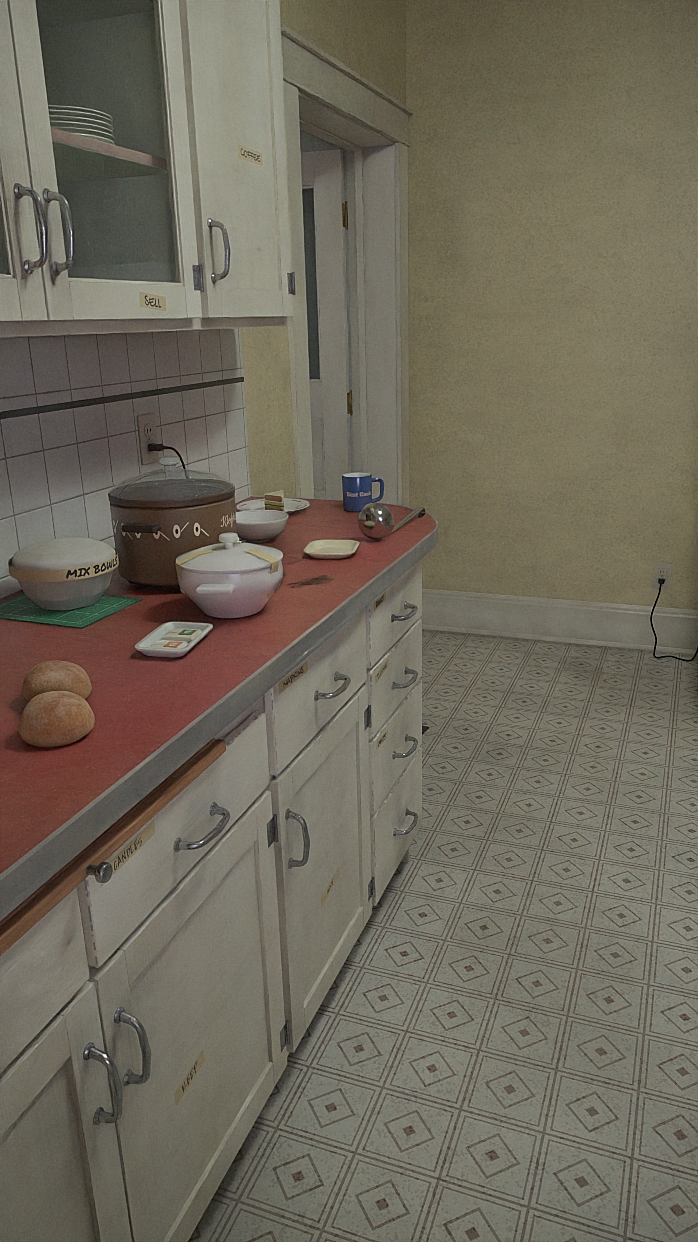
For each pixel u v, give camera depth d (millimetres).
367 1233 1453
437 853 2476
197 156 1633
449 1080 1739
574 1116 1653
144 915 1120
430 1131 1631
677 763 2929
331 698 1587
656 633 3886
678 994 1940
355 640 1757
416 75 3556
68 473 1859
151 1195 1202
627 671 3690
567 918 2194
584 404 3716
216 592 1458
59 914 959
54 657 1394
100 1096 1065
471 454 3949
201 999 1303
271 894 1486
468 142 3565
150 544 1665
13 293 1235
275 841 1474
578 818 2627
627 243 3476
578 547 3909
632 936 2125
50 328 1340
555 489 3866
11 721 1171
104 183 1699
